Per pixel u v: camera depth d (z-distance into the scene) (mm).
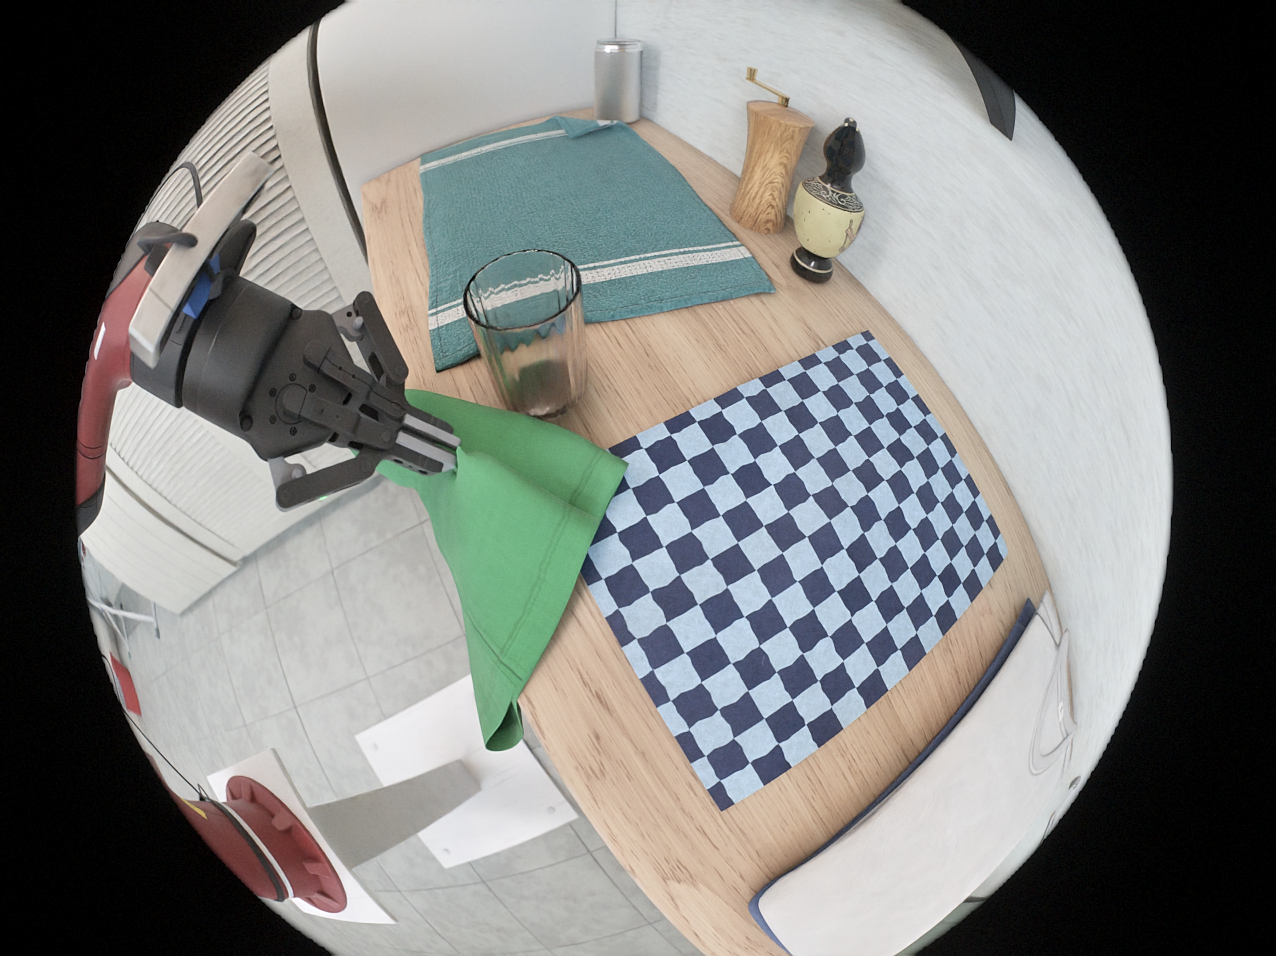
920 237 293
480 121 508
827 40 203
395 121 425
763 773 228
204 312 130
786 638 261
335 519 1222
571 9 353
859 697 244
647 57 431
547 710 247
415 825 551
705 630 263
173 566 828
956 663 251
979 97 109
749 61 309
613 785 229
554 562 252
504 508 248
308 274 604
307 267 596
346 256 628
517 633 251
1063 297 169
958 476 306
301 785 867
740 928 176
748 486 300
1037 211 147
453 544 266
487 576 253
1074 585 233
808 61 249
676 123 496
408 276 383
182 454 644
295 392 179
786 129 289
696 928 179
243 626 1058
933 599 268
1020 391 262
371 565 1174
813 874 166
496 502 248
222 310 132
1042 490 267
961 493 300
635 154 469
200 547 890
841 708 242
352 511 1234
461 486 252
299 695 998
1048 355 214
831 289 383
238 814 185
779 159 326
